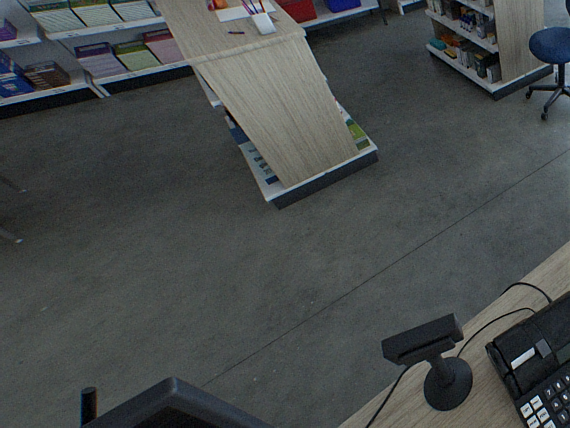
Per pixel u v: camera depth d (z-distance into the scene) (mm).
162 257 2344
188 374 1862
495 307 953
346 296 2118
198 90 3686
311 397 1763
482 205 2561
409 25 4676
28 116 3380
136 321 2064
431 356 701
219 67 2017
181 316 2071
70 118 3362
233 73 2064
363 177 2790
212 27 2183
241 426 388
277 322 2024
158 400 319
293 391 1785
